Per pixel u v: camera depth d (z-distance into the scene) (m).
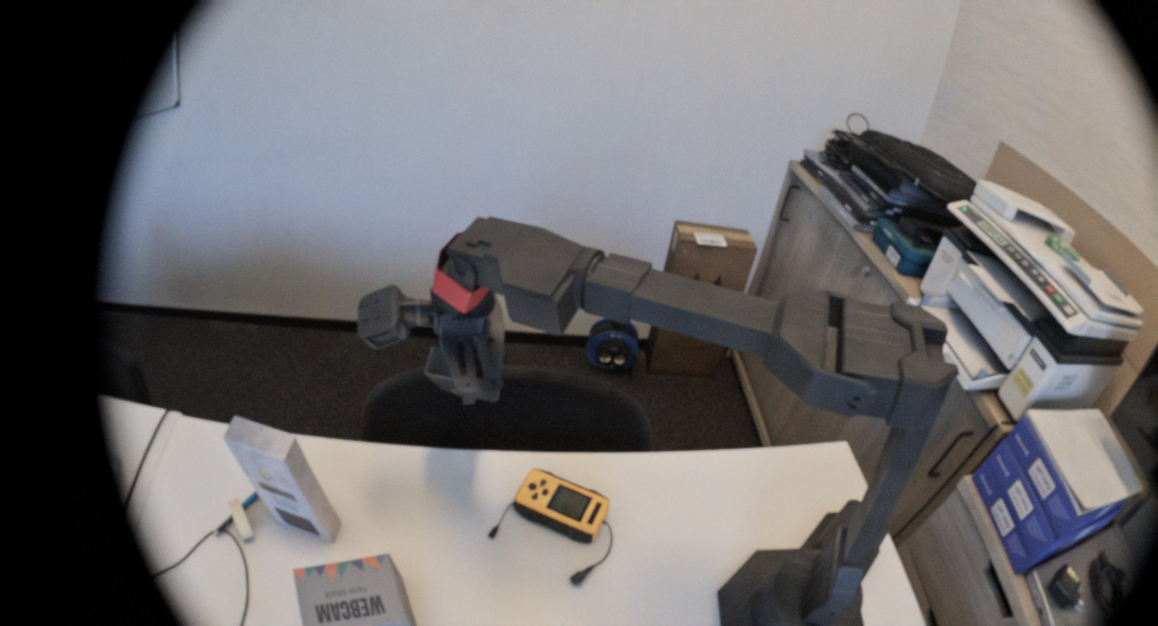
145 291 1.476
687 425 1.817
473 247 0.371
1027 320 0.706
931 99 1.512
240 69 1.083
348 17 1.106
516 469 0.678
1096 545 0.566
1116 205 0.787
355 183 1.468
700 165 1.624
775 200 1.737
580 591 0.553
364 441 0.680
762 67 1.422
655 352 1.919
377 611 0.407
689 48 1.365
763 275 1.899
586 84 1.404
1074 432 0.602
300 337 1.747
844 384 0.290
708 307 0.341
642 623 0.532
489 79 1.345
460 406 0.720
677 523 0.657
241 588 0.403
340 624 0.379
